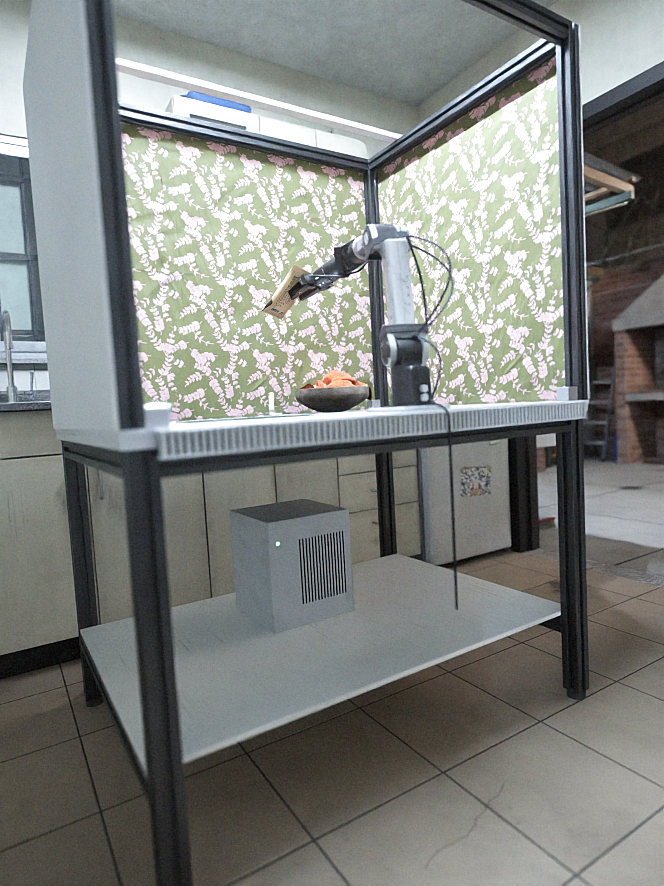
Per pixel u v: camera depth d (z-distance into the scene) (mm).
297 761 1310
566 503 1488
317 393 1758
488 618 1498
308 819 1123
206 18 2483
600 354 7070
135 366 848
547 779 1200
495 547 2863
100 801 1210
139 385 851
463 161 1755
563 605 1510
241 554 1625
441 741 1355
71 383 1193
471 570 2692
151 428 865
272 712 1093
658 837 1029
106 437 925
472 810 1122
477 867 985
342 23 2565
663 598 2195
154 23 2496
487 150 1671
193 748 990
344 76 2979
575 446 1455
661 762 1234
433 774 1237
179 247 1765
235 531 1650
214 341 1836
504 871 974
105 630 1566
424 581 1836
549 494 4618
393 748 1338
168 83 1550
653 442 6487
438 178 1853
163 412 874
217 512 2126
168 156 1739
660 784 1166
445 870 983
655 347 6437
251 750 1363
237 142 1829
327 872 992
